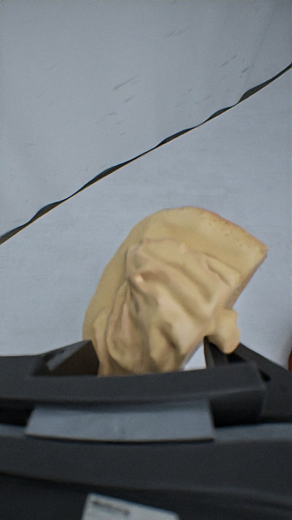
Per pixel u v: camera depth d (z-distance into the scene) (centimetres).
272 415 5.6
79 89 31.6
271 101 46.6
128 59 31.0
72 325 37.4
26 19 23.4
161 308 7.8
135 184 45.0
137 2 27.1
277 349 29.6
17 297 41.3
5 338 39.0
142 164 46.7
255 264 8.0
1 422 6.3
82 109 34.4
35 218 150.7
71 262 41.5
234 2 33.4
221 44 36.5
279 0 37.8
